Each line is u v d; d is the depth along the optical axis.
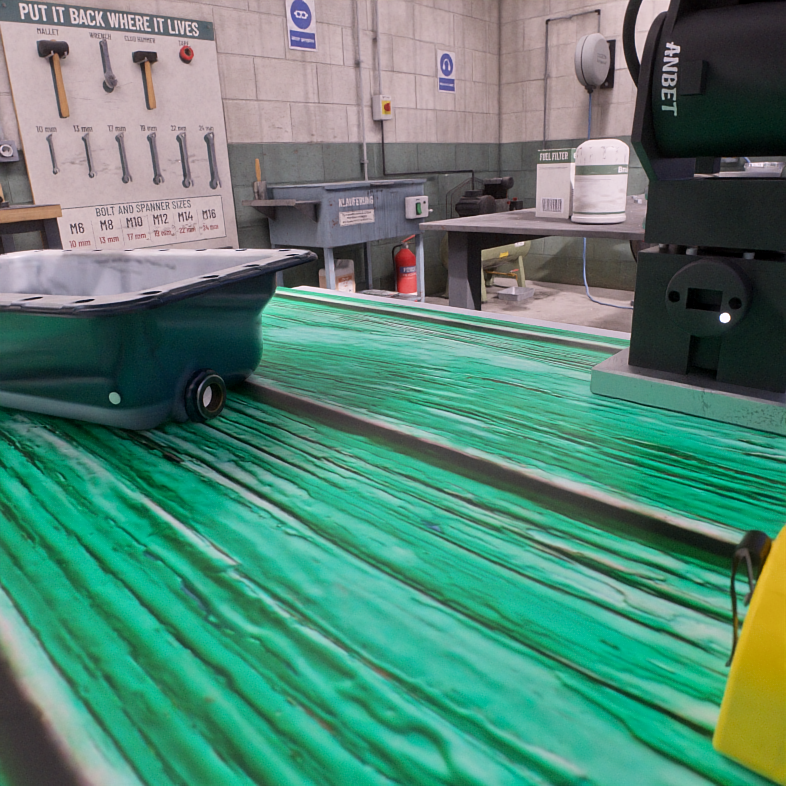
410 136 4.193
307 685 0.162
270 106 3.336
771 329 0.294
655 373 0.336
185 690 0.161
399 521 0.237
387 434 0.316
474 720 0.149
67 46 2.454
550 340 0.469
